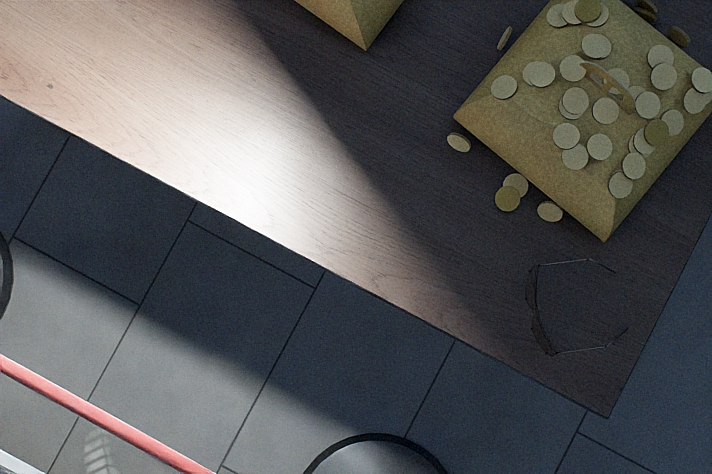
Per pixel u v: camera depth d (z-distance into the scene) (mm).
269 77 2035
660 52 1899
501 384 2731
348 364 2738
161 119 2028
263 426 2723
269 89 2032
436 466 2690
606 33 1905
